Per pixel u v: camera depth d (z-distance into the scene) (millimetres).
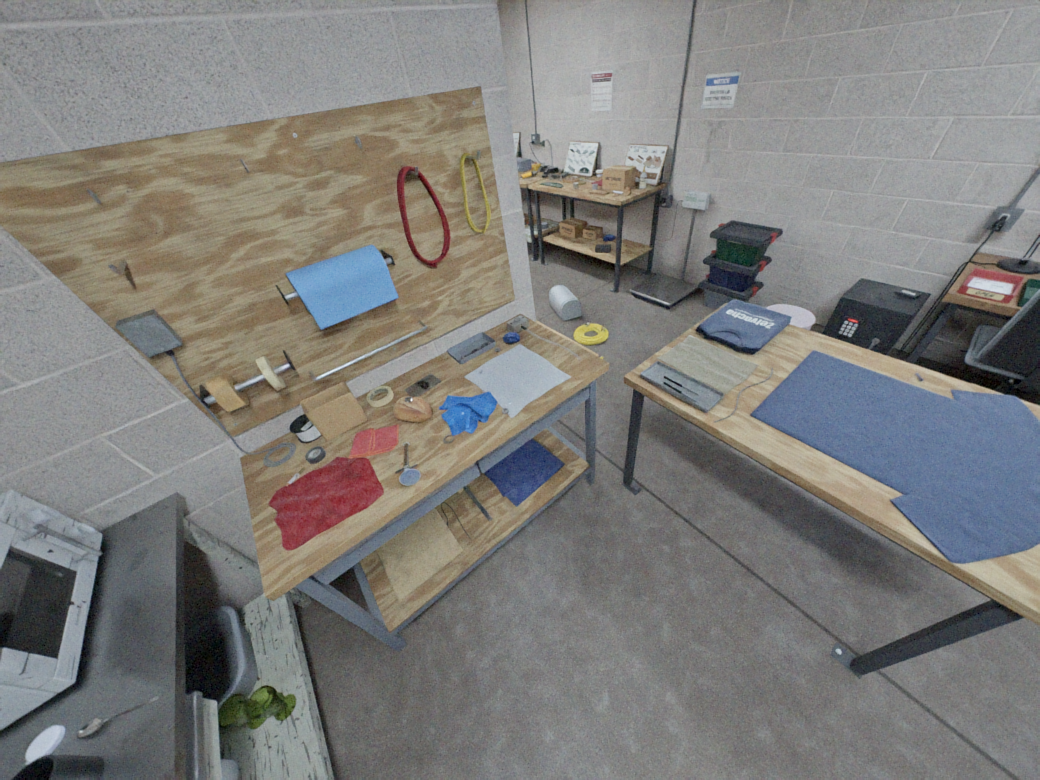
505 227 1525
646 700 1330
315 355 1249
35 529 897
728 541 1720
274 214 1000
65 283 822
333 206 1078
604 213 4043
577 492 2007
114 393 985
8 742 731
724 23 2444
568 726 1301
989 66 1759
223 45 824
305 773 1108
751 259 2774
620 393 2561
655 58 2877
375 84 1029
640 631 1491
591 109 3530
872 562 1586
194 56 805
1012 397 1180
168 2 751
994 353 1715
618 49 3061
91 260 830
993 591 812
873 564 1580
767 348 1511
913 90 1970
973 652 1328
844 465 1071
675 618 1511
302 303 1148
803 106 2343
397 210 1197
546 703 1354
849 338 2448
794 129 2433
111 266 783
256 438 1282
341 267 1055
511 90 4216
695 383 1397
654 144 3222
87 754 703
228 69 845
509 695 1384
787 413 1235
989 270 1827
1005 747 1151
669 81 2879
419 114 1108
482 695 1393
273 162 948
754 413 1249
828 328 2515
